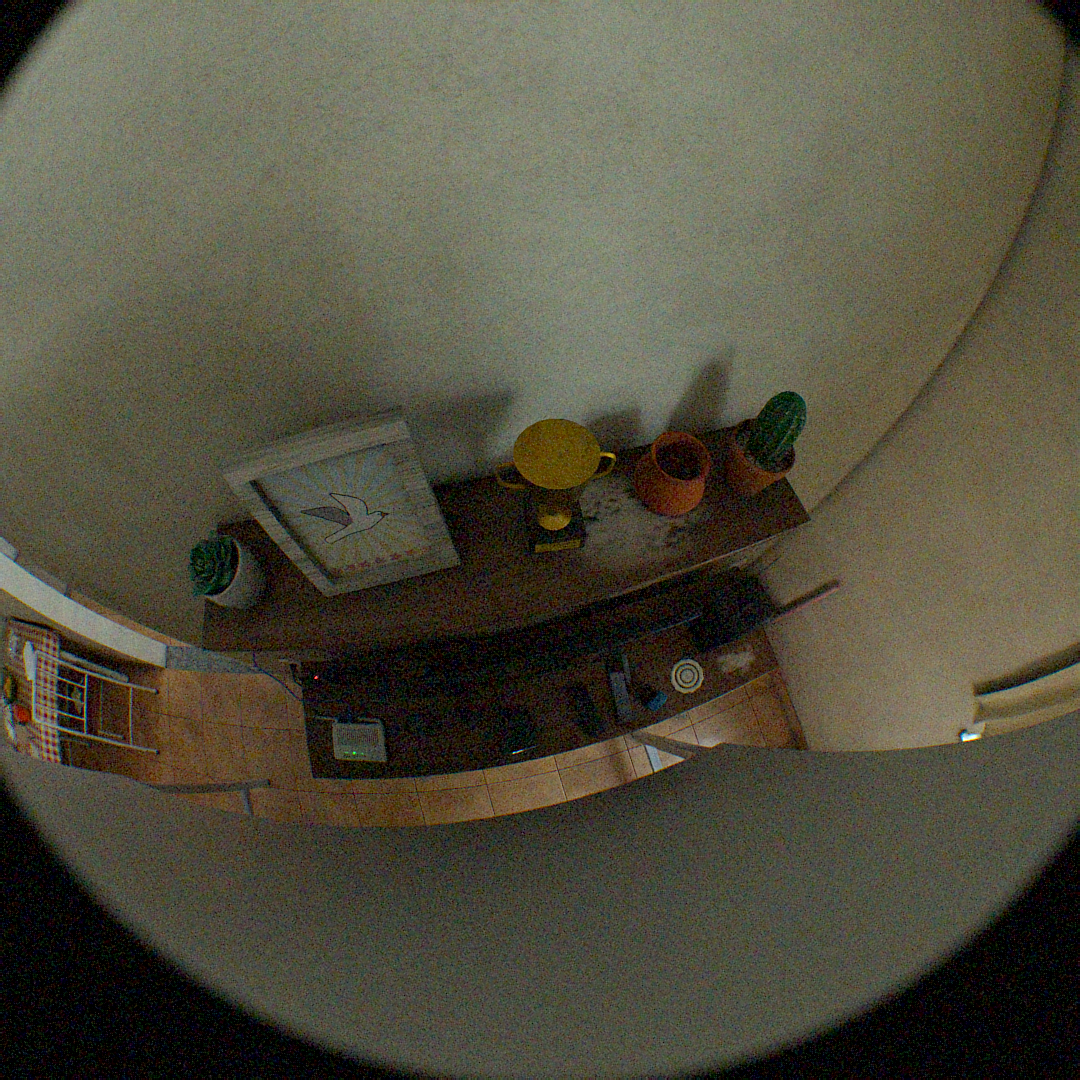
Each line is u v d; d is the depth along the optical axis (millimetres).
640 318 352
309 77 130
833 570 1127
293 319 253
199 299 205
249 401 293
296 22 98
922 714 644
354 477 302
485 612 380
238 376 269
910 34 114
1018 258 352
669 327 370
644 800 489
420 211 225
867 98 185
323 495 301
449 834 478
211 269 194
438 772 833
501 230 253
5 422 129
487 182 223
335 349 287
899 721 730
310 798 1023
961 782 105
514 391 386
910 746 648
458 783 1197
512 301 304
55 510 257
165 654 1270
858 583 1005
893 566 859
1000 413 492
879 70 158
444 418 388
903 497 822
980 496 563
